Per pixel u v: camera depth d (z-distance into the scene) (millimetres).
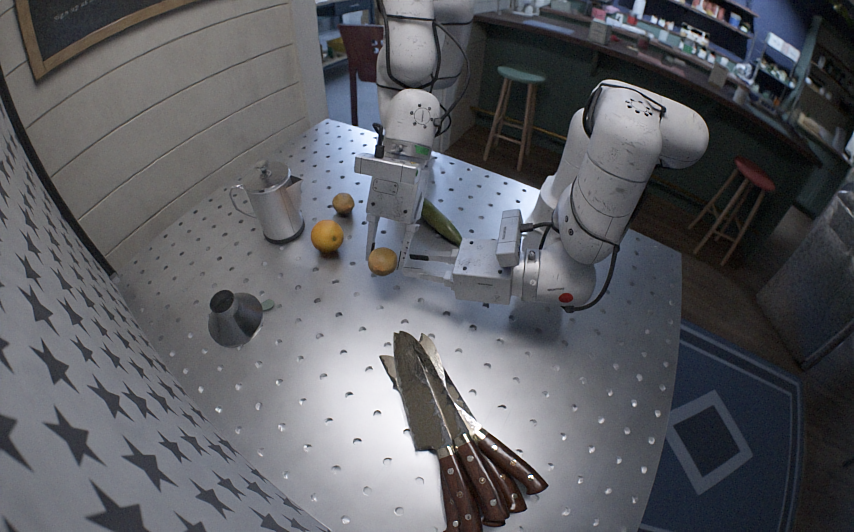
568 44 1804
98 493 72
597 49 1515
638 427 411
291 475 367
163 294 553
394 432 423
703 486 795
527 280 438
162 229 803
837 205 784
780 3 1423
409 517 340
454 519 324
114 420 147
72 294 238
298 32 900
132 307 523
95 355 198
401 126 467
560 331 539
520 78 1706
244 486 261
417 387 437
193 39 639
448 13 503
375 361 498
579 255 376
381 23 4592
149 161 689
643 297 586
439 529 329
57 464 59
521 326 546
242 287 580
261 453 392
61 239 315
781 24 1561
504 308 571
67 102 415
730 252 1537
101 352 218
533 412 443
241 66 812
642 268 638
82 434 97
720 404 1030
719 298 1444
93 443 101
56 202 384
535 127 2181
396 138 474
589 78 1873
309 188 788
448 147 2307
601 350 511
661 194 2032
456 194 783
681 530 692
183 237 664
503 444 383
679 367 1187
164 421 238
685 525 702
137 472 120
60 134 428
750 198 1589
